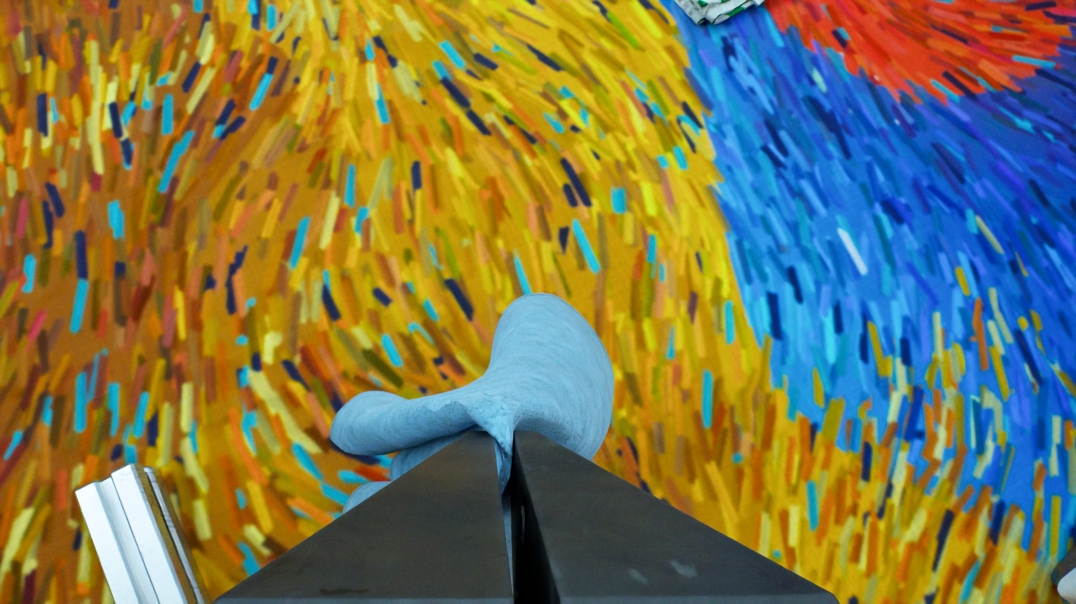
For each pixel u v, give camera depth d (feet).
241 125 1.416
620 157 1.450
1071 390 1.362
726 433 1.292
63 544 1.160
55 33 1.454
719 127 1.488
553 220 1.398
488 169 1.422
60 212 1.335
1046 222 1.473
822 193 1.456
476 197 1.402
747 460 1.279
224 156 1.393
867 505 1.268
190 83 1.438
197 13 1.490
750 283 1.385
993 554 1.256
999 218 1.468
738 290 1.378
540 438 0.462
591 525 0.271
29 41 1.444
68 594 1.137
